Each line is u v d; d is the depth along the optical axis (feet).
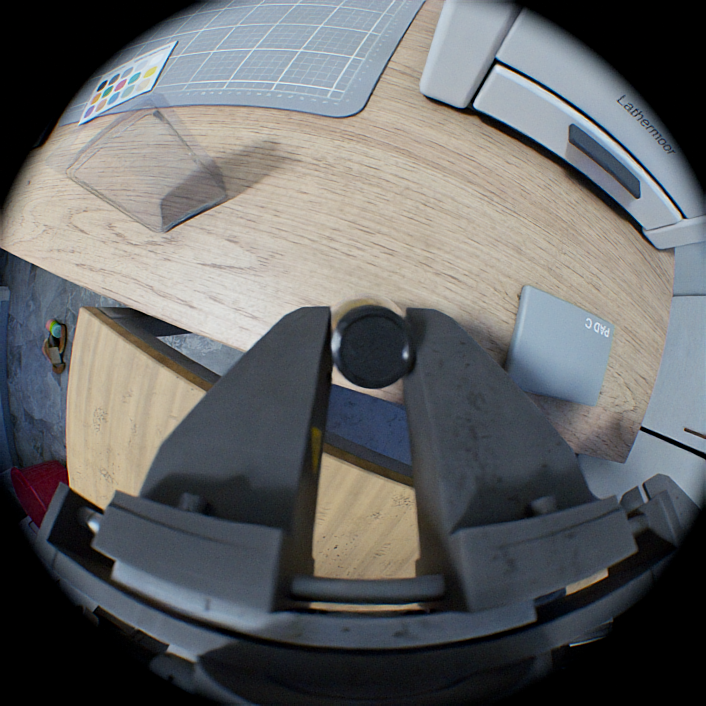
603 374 0.571
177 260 0.561
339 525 0.527
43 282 2.831
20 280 2.792
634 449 2.163
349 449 0.585
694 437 1.366
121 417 0.497
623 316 0.588
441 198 0.554
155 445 0.505
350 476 0.513
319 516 0.524
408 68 0.505
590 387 0.574
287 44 0.476
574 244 0.565
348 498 0.519
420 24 0.474
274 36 0.469
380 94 0.518
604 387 0.610
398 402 0.605
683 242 0.410
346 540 0.533
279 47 0.477
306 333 0.261
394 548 0.538
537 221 0.559
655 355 0.604
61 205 0.521
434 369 0.222
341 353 0.228
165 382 0.489
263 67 0.488
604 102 0.256
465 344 0.249
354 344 0.227
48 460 3.014
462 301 0.580
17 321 2.885
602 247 0.565
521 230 0.562
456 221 0.560
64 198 0.519
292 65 0.490
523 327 0.555
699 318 1.565
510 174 0.545
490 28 0.232
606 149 0.360
